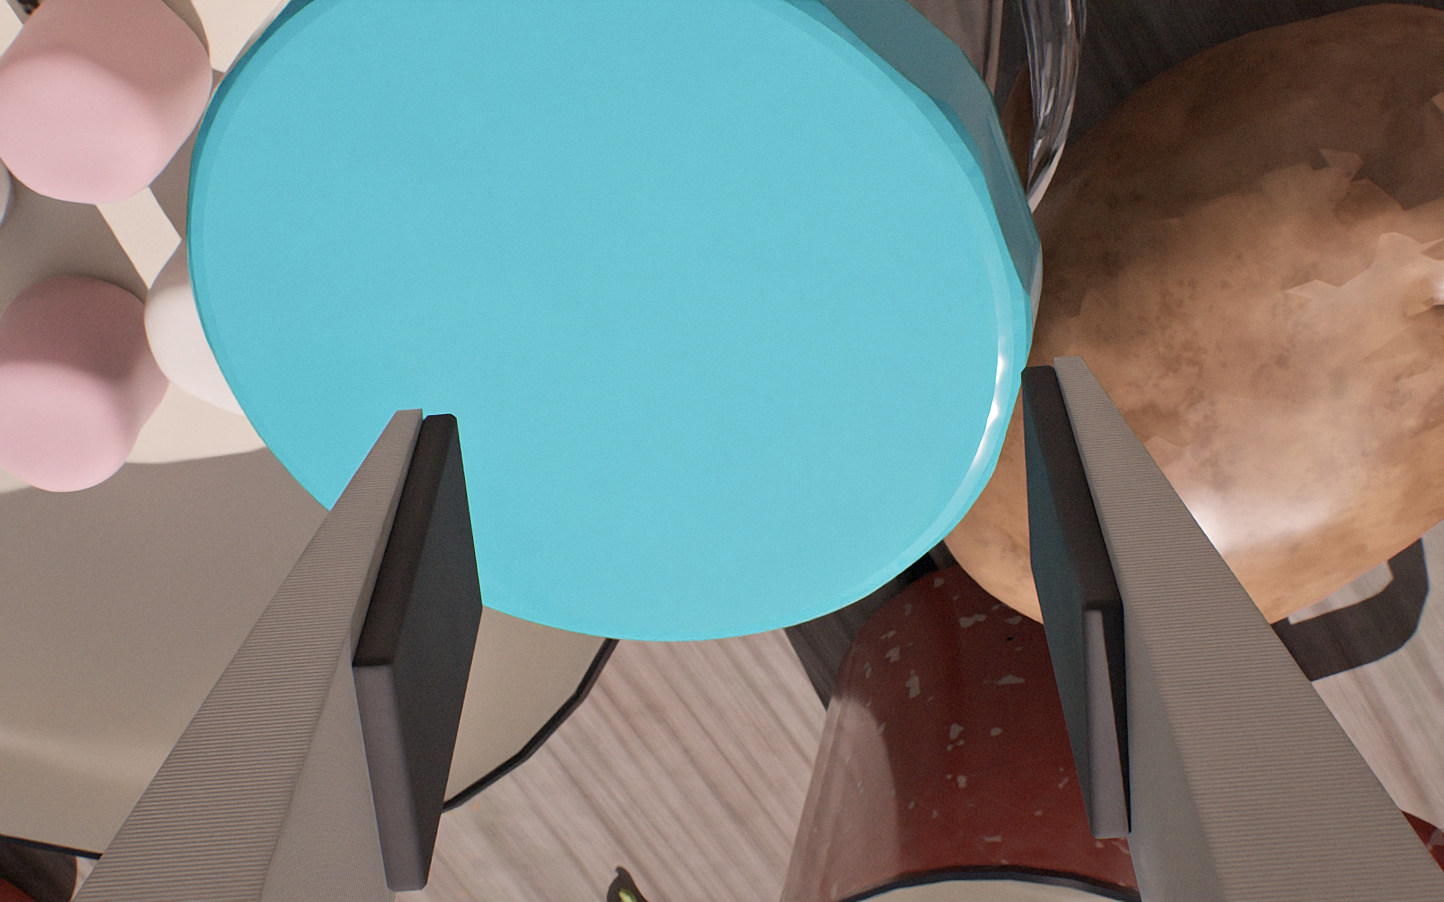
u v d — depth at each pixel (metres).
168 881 0.109
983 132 0.227
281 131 0.233
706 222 0.230
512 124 0.228
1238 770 0.110
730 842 0.503
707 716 0.484
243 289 0.244
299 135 0.233
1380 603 0.441
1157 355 0.345
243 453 0.460
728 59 0.221
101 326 0.431
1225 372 0.344
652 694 0.483
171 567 0.468
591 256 0.234
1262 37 0.354
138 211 0.433
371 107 0.230
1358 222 0.335
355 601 0.134
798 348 0.236
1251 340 0.342
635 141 0.227
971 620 0.432
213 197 0.239
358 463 0.254
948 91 0.224
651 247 0.233
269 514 0.462
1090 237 0.350
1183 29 0.385
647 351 0.240
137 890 0.109
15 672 0.470
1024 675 0.417
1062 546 0.138
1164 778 0.118
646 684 0.482
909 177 0.224
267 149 0.235
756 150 0.225
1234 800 0.108
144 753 0.464
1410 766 0.461
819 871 0.406
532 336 0.241
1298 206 0.337
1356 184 0.335
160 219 0.433
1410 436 0.349
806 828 0.425
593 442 0.247
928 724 0.415
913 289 0.231
